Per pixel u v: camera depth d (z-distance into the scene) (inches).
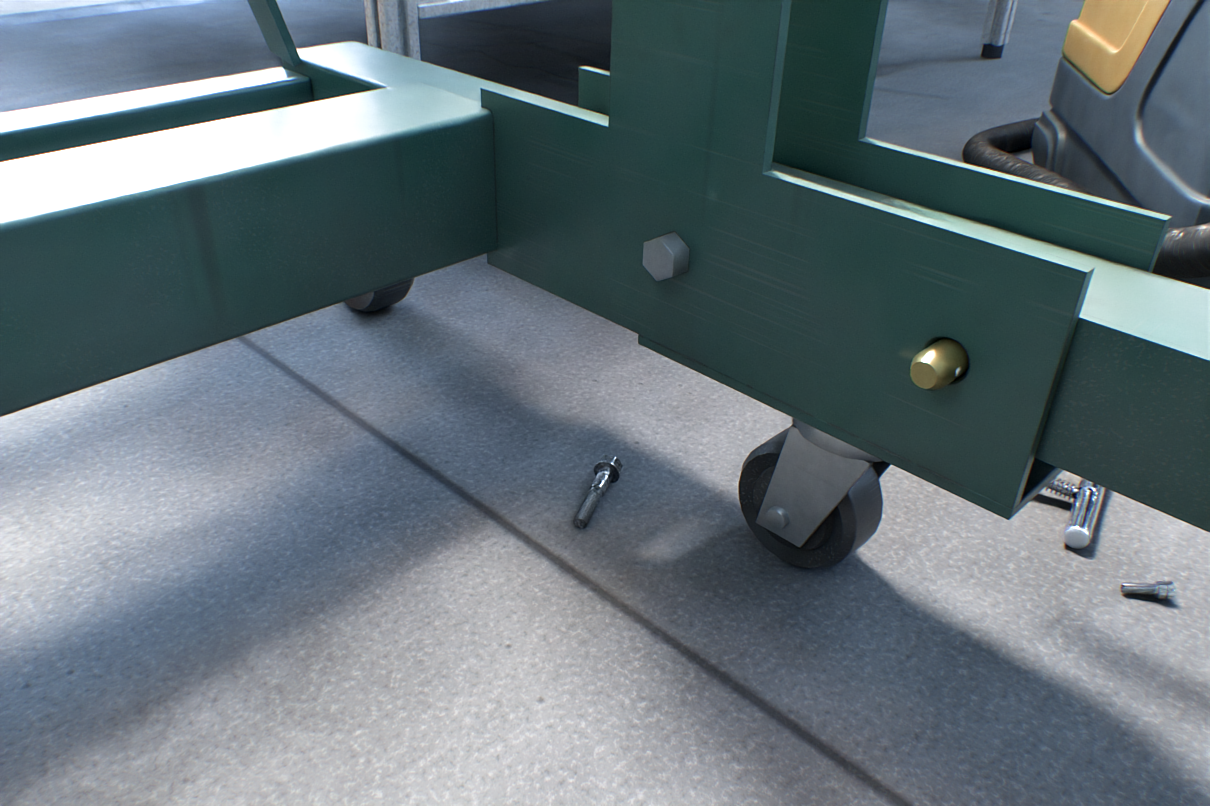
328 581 19.82
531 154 20.13
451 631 18.70
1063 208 15.69
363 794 15.63
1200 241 22.98
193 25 65.60
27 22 65.35
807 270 16.22
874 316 15.62
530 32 65.65
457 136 20.11
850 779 16.04
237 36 62.95
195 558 20.33
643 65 17.14
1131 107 31.89
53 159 17.34
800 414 17.48
